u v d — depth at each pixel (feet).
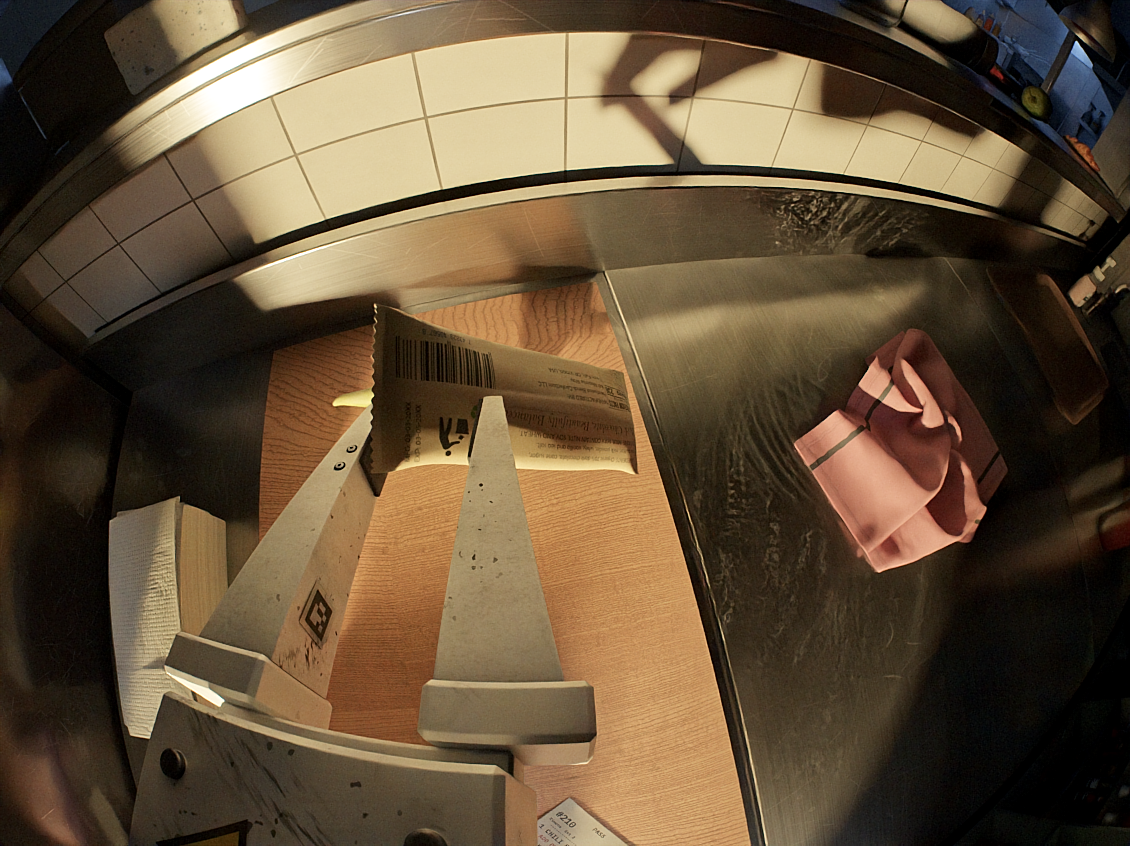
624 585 0.936
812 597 0.914
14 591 0.410
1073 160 0.730
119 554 0.696
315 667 0.277
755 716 0.792
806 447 1.084
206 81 0.428
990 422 1.134
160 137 0.466
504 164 1.034
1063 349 1.344
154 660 0.597
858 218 1.253
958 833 1.850
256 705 0.193
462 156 0.979
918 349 1.189
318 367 1.178
